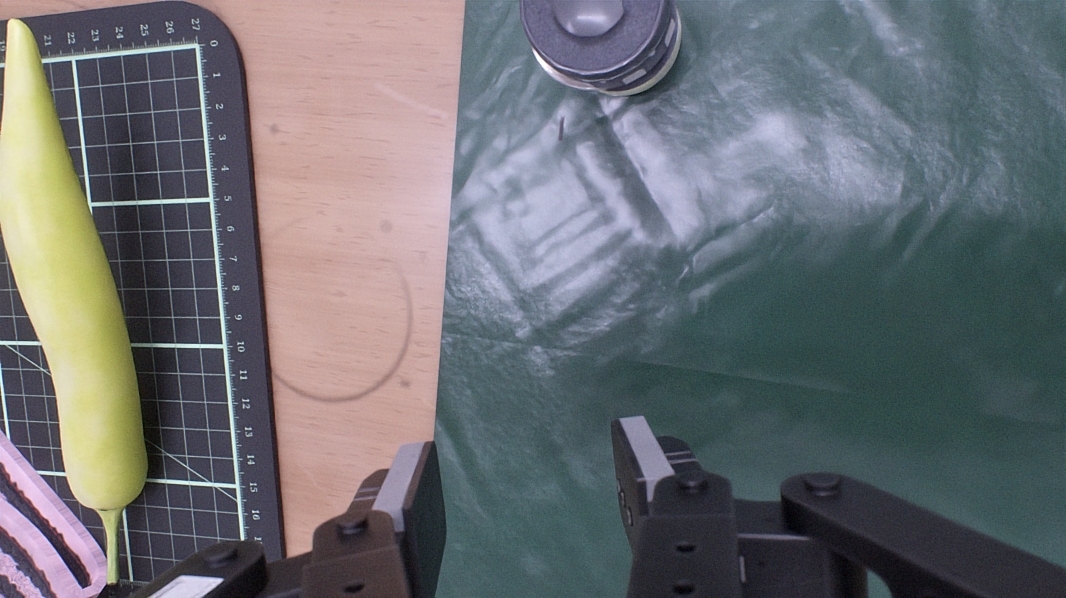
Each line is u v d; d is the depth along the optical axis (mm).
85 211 238
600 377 235
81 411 247
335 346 258
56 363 240
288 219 257
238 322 263
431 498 150
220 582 106
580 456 240
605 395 235
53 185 229
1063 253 199
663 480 124
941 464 213
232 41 250
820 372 218
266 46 250
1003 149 199
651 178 223
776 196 215
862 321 214
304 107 250
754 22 211
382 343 254
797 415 222
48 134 229
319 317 258
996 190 201
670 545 92
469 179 237
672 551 91
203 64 253
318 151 250
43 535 289
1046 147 197
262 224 259
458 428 249
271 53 250
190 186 261
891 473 217
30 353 288
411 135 242
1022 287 203
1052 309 201
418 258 247
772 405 223
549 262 234
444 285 245
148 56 258
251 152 256
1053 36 193
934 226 206
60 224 230
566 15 167
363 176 248
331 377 260
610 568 242
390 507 128
